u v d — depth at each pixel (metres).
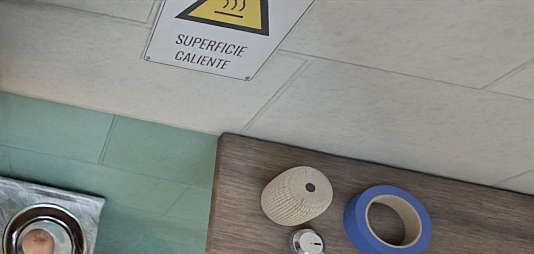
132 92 0.652
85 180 0.997
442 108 0.546
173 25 0.511
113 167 0.903
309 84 0.557
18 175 1.056
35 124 0.805
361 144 0.650
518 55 0.452
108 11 0.516
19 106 0.758
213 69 0.566
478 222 0.654
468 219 0.655
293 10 0.457
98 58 0.597
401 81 0.519
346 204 0.657
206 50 0.537
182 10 0.488
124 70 0.609
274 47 0.509
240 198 0.655
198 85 0.605
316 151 0.692
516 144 0.578
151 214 1.109
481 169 0.644
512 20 0.418
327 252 0.634
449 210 0.659
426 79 0.508
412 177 0.673
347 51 0.495
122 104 0.686
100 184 1.000
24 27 0.572
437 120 0.568
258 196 0.657
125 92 0.656
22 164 0.989
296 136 0.666
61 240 1.040
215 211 0.649
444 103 0.537
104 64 0.606
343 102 0.574
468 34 0.442
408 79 0.514
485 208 0.661
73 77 0.649
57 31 0.565
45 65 0.636
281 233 0.641
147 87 0.633
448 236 0.646
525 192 0.674
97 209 1.069
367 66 0.509
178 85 0.614
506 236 0.649
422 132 0.596
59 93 0.695
